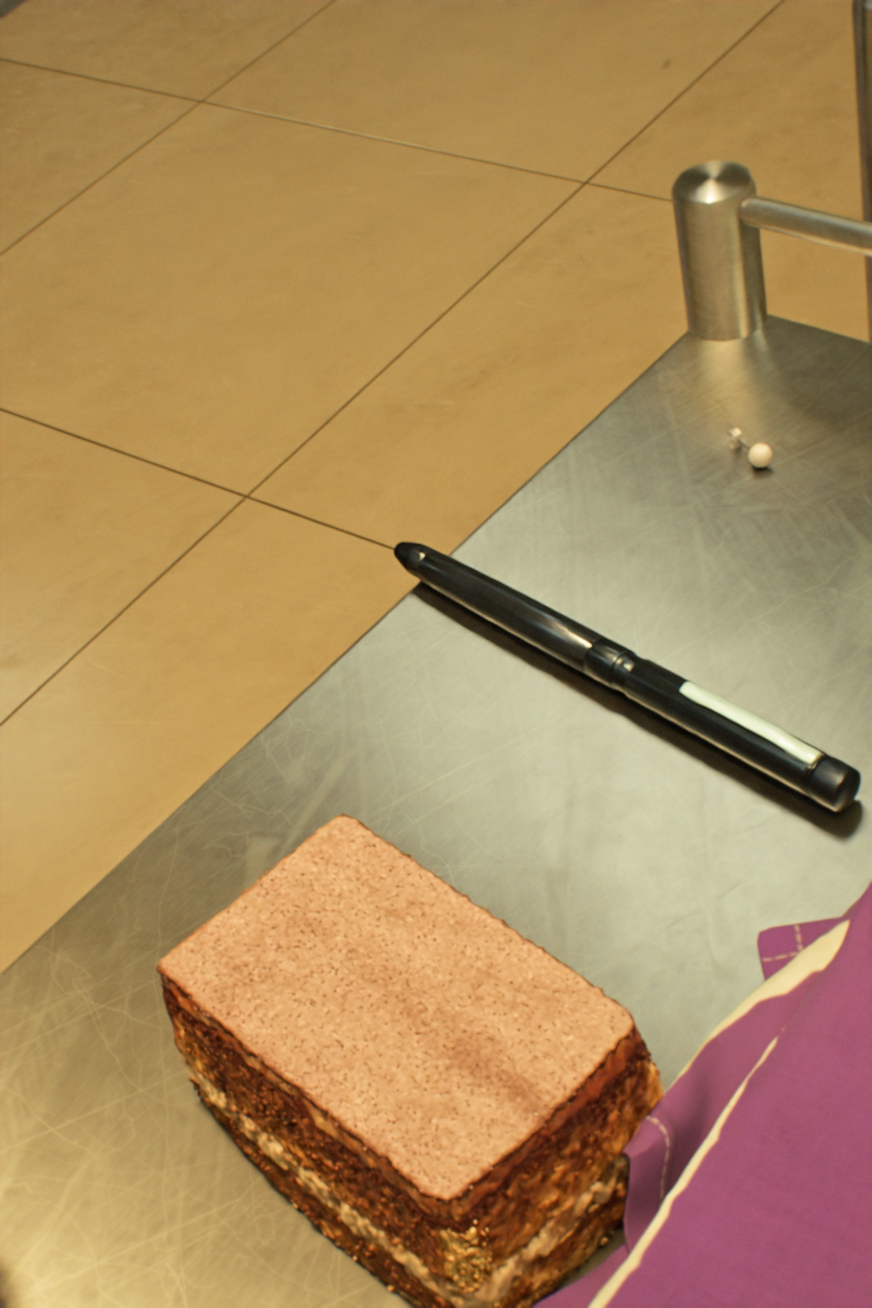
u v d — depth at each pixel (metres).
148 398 2.152
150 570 1.938
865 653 0.465
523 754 0.463
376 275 2.238
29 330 2.300
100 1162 0.405
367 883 0.387
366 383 2.092
